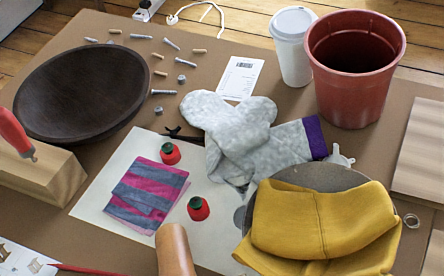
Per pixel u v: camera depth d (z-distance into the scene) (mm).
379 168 837
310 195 752
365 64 928
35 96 949
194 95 971
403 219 770
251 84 989
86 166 890
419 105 896
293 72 937
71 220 820
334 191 770
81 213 827
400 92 944
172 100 979
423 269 701
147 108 970
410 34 2149
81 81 1000
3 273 767
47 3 2453
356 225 685
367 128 895
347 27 884
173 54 1067
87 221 816
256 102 945
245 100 952
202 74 1020
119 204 826
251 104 943
